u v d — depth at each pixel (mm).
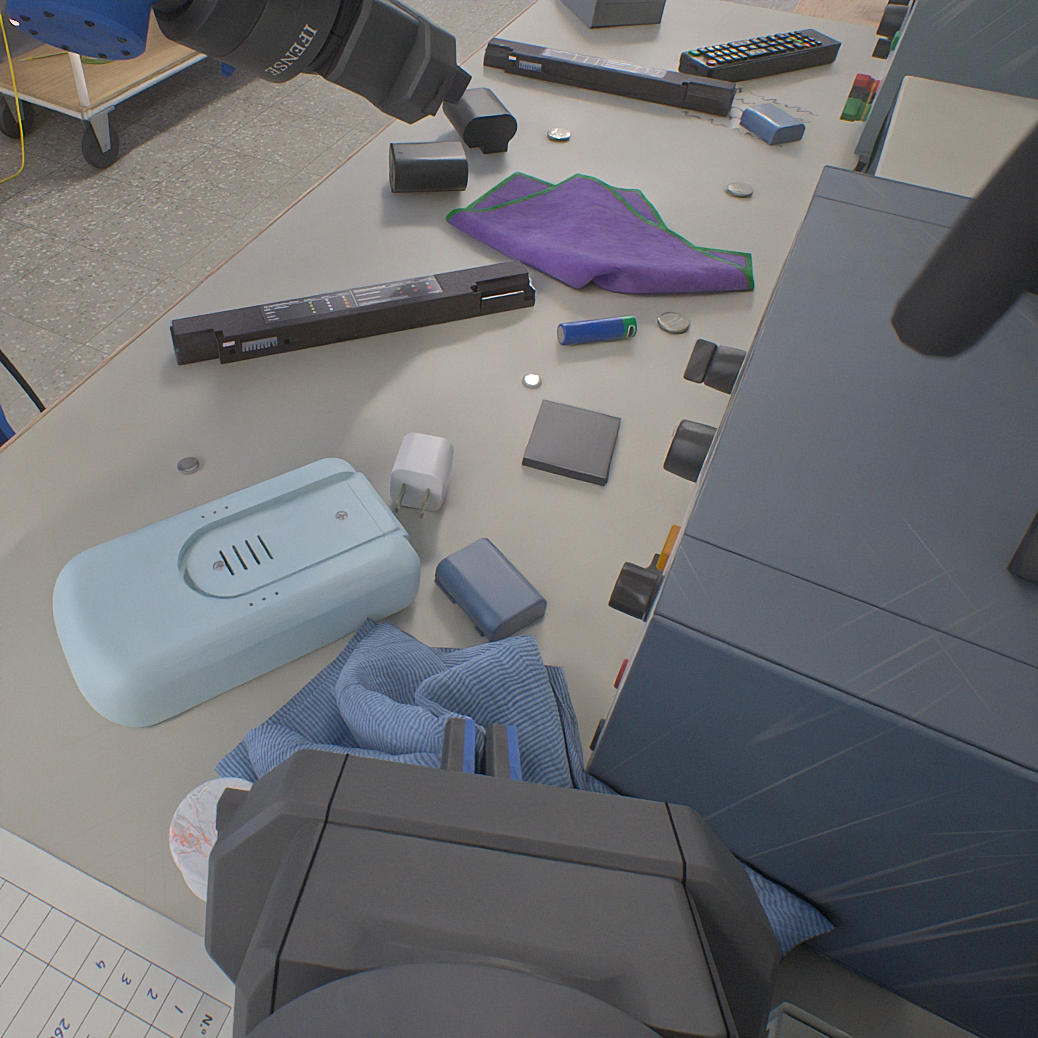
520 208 673
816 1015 304
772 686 235
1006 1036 284
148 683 356
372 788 194
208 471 484
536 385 534
